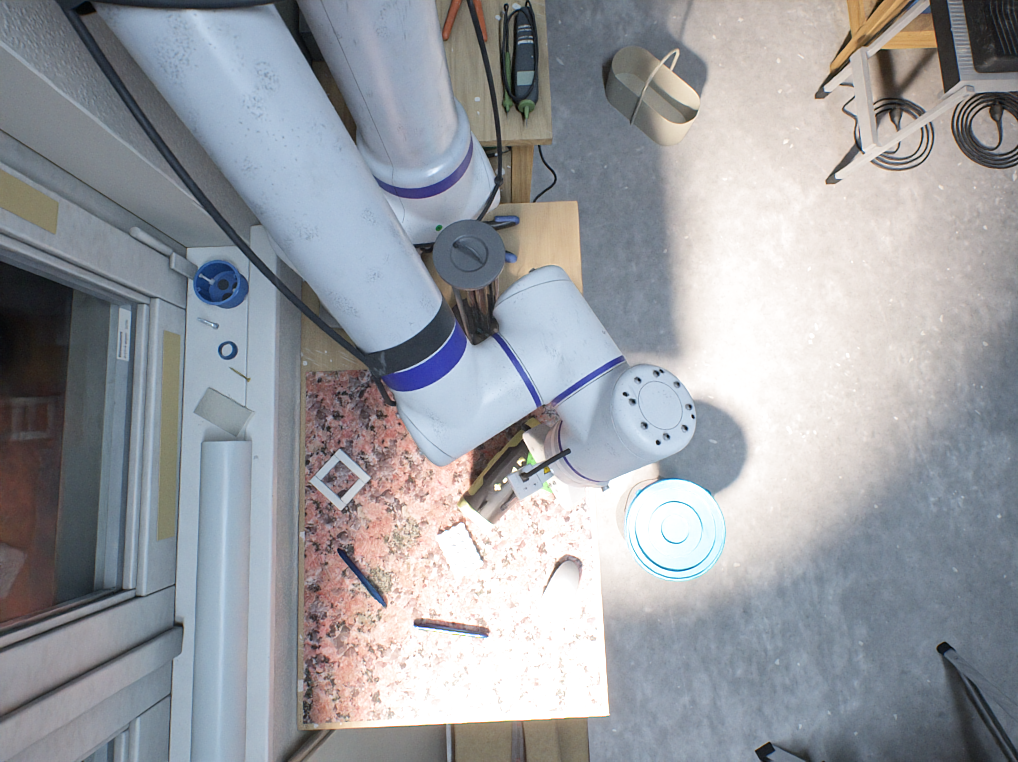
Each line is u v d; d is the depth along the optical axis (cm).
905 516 174.3
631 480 175.2
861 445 177.2
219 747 71.0
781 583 171.2
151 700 71.2
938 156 191.0
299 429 104.6
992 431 178.2
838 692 167.0
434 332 49.6
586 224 186.6
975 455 177.1
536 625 96.5
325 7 46.3
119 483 71.0
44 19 48.9
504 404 57.0
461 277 61.5
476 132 98.4
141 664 67.4
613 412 52.5
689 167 189.7
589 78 194.0
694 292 183.7
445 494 99.4
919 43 181.9
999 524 174.2
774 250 185.9
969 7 140.8
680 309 182.9
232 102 34.3
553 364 57.2
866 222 187.5
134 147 60.4
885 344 181.8
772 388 179.5
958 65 140.8
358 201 41.2
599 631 96.6
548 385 57.9
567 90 193.3
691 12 197.8
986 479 176.1
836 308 183.4
